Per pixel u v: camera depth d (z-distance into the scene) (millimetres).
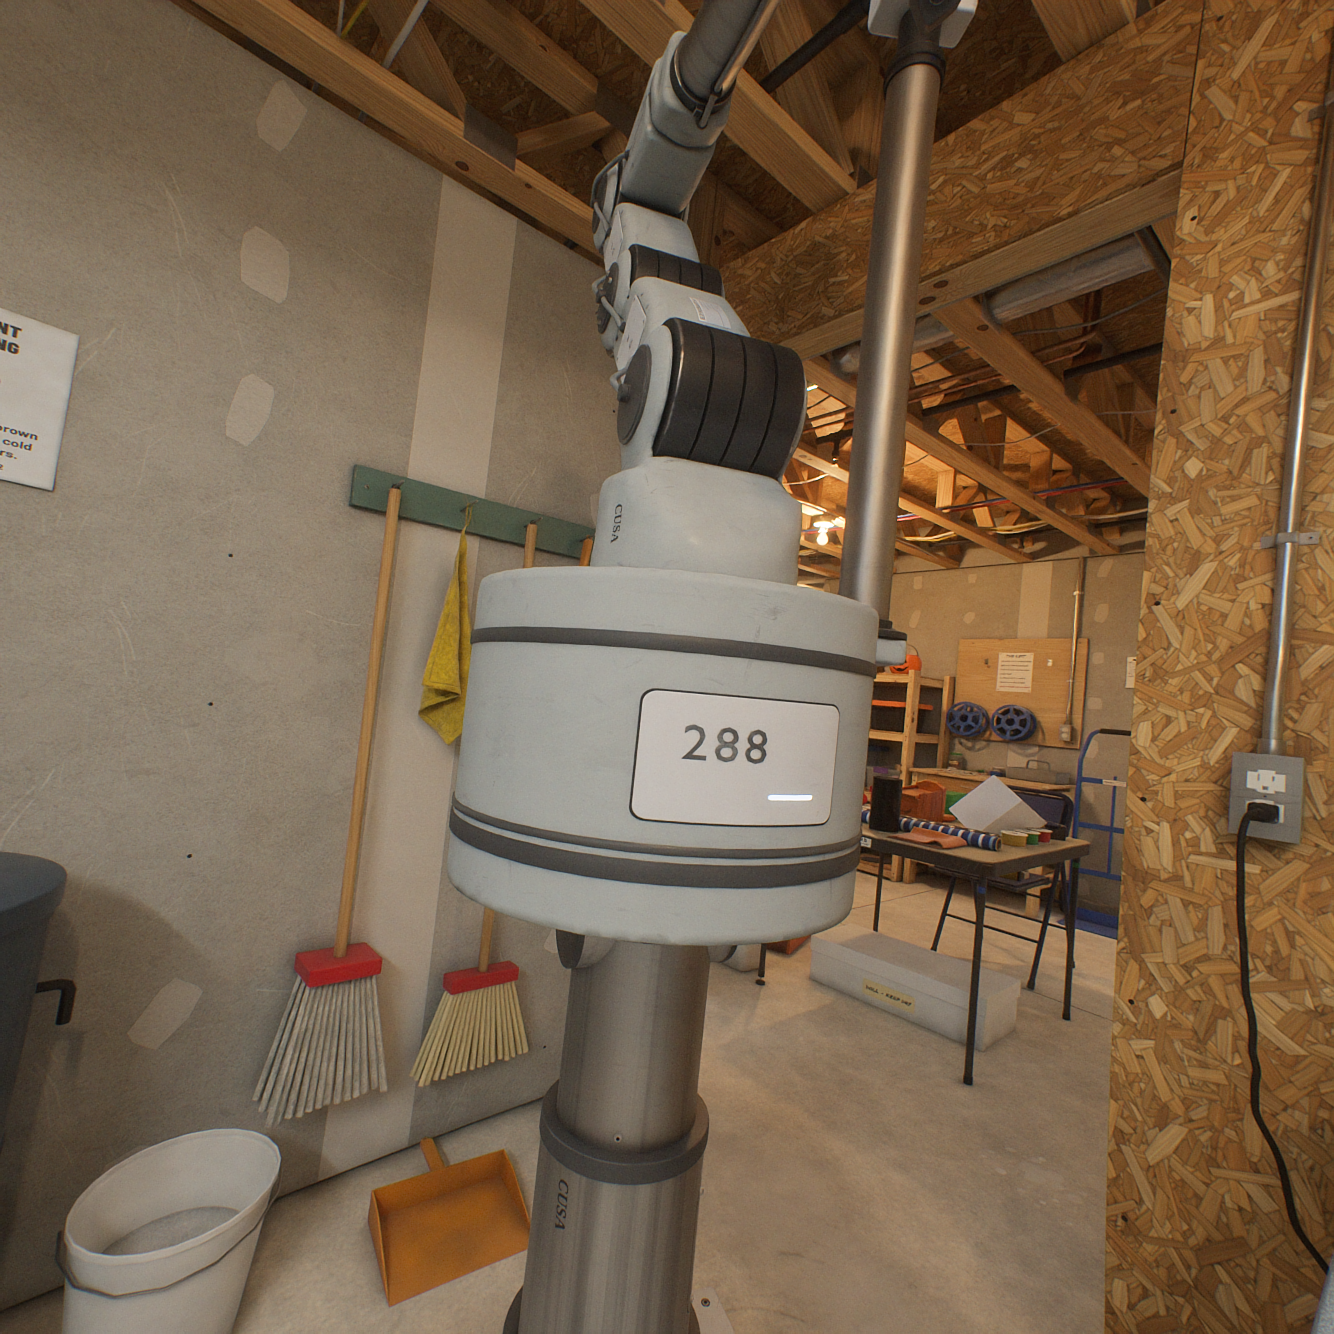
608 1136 537
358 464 1399
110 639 1168
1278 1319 829
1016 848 2280
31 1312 1138
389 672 1471
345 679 1414
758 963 2766
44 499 1112
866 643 518
